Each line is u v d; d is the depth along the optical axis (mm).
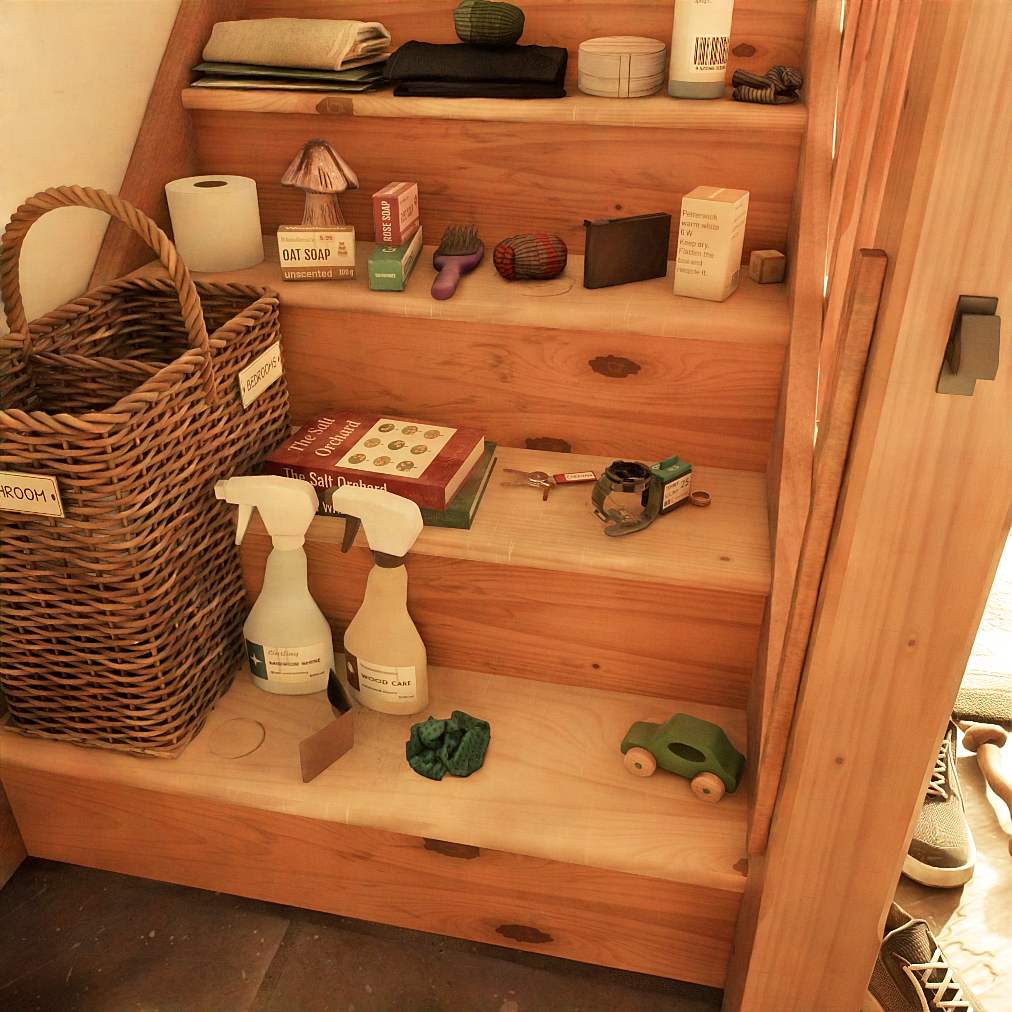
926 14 470
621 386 1148
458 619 1100
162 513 924
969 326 461
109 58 1177
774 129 1156
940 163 445
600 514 1077
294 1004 979
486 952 1034
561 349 1140
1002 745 1276
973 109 431
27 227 934
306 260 1172
